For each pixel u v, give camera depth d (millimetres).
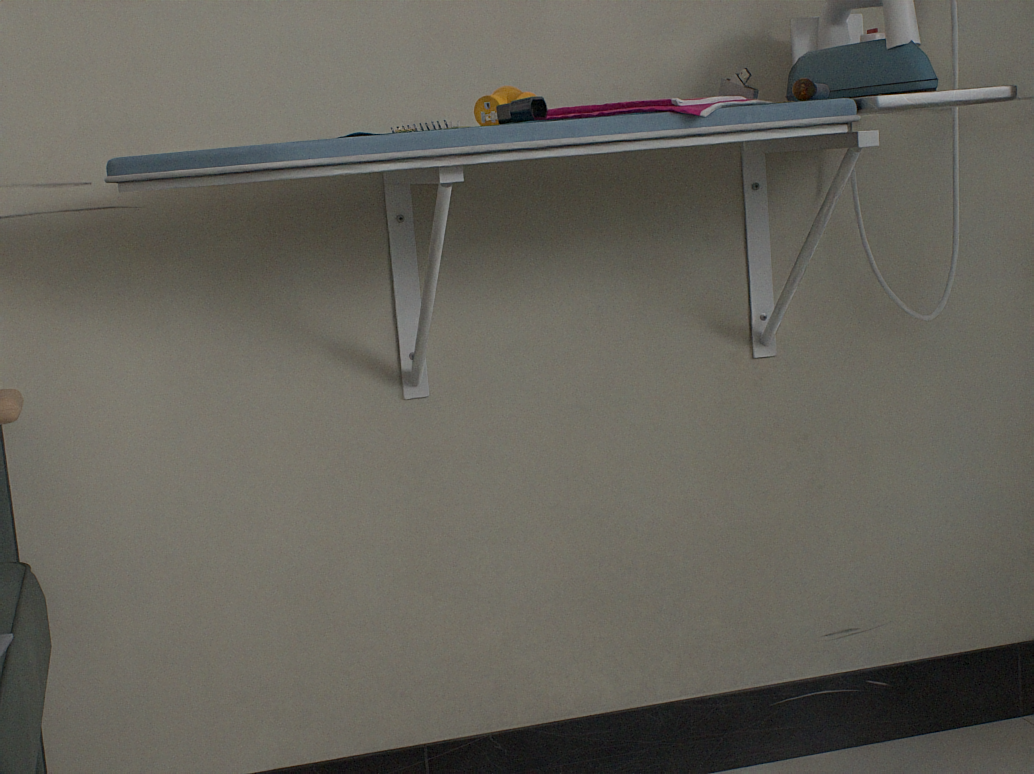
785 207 1932
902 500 2021
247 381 1795
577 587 1925
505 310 1860
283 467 1817
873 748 2026
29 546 1758
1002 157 1997
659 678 1967
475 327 1854
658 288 1904
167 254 1756
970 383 2024
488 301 1854
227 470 1802
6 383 1730
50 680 1781
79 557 1773
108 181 1520
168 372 1772
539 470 1895
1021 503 2064
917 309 1993
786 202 1932
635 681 1959
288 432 1814
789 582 1995
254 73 1756
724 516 1962
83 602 1780
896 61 1653
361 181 1800
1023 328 2034
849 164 1659
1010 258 2017
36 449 1747
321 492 1832
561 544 1913
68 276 1733
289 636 1843
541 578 1912
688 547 1955
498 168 1837
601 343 1895
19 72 1695
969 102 1608
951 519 2041
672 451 1934
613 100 1862
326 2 1766
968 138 1982
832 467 1990
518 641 1914
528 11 1824
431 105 1809
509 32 1821
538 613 1916
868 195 1957
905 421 2008
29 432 1743
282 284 1792
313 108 1777
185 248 1760
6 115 1697
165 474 1785
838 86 1730
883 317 1983
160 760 1823
